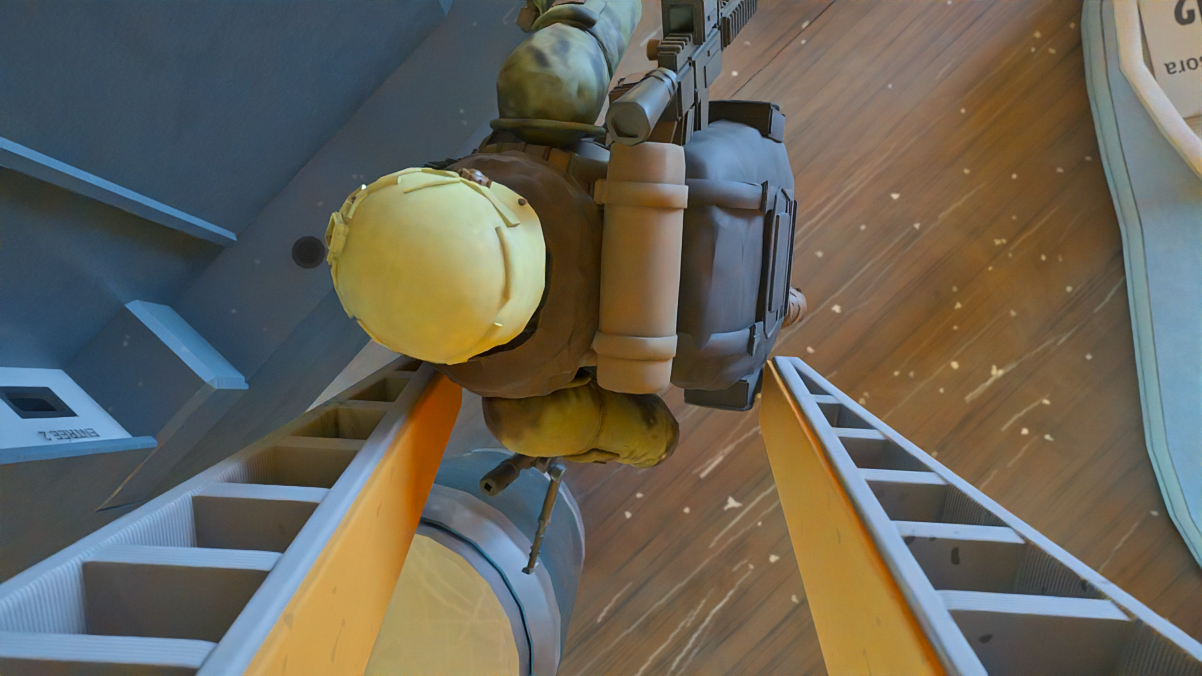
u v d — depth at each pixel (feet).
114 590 0.240
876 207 1.131
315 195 0.762
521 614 0.579
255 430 0.864
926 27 1.146
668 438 0.452
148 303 0.721
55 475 0.586
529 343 0.343
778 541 1.103
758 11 1.150
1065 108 1.136
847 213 1.130
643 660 1.095
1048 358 1.114
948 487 0.316
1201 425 1.011
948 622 0.230
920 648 0.224
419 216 0.282
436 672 0.570
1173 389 1.047
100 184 0.559
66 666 0.199
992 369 1.114
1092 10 1.111
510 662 0.557
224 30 0.552
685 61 0.341
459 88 0.766
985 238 1.126
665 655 1.095
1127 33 1.062
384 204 0.288
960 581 0.282
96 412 0.679
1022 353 1.115
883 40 1.145
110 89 0.512
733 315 0.362
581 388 0.398
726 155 0.355
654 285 0.327
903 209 1.130
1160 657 0.231
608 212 0.330
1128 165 1.084
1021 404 1.111
